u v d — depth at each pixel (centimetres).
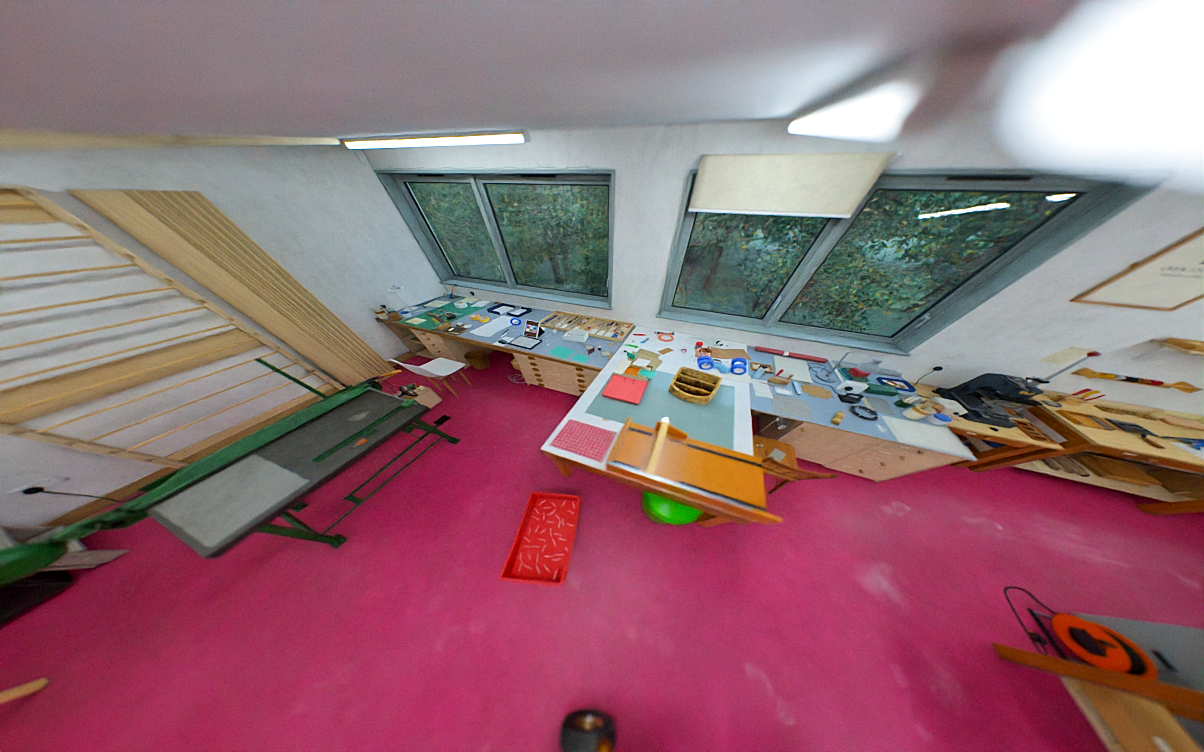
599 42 19.8
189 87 28.5
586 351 253.7
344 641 135.8
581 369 243.4
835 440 193.2
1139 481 201.4
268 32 16.0
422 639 137.0
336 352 266.7
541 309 339.9
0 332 142.4
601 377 218.3
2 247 136.5
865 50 24.4
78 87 26.8
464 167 227.3
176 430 202.0
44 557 110.4
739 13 15.8
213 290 197.2
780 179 159.6
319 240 243.2
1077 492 215.0
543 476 216.9
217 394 218.9
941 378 231.1
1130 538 186.0
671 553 172.3
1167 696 95.7
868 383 213.5
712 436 167.3
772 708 120.8
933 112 25.6
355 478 211.9
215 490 135.7
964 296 187.6
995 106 115.3
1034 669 132.7
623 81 34.0
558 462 182.2
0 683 122.2
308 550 169.4
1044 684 128.6
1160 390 183.7
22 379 151.1
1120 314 160.2
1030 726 118.2
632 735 114.0
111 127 64.9
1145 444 168.2
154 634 136.5
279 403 256.3
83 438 173.3
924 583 161.6
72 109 38.8
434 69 25.2
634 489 209.1
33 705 117.3
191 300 192.6
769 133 150.5
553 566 164.0
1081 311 165.1
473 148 212.3
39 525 169.8
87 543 170.1
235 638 135.9
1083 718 120.3
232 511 127.2
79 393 166.3
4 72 21.4
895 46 23.5
